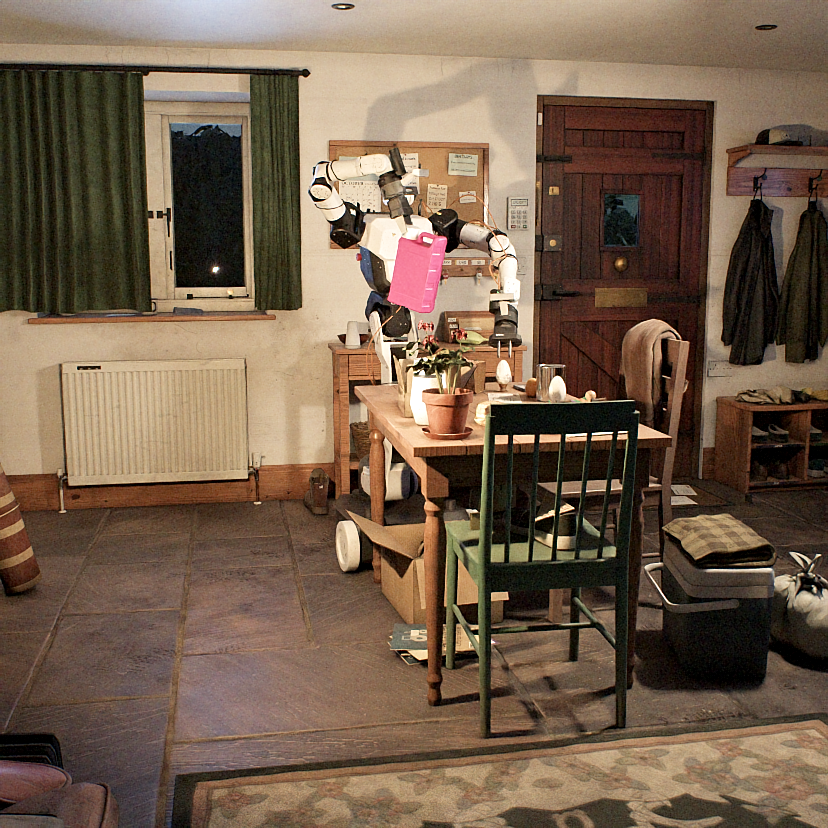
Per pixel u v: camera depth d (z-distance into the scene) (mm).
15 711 2679
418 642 3063
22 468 4771
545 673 2923
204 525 4542
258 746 2489
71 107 4500
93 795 1420
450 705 2718
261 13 3959
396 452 4071
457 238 3937
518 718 2639
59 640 3175
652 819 2134
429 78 4838
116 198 4579
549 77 4945
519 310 5105
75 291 4603
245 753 2454
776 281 5265
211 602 3528
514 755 2418
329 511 4788
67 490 4808
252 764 2399
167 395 4735
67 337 4715
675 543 3075
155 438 4757
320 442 5022
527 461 2645
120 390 4686
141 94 4543
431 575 2641
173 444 4772
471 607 3285
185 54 4613
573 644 3003
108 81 4488
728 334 5277
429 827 2110
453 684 2850
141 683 2855
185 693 2792
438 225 3918
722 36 4368
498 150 4956
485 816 2152
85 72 4474
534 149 4988
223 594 3610
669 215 5230
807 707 2688
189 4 3805
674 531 3062
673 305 5289
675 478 5444
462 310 5050
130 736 2540
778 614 3056
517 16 4021
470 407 3172
